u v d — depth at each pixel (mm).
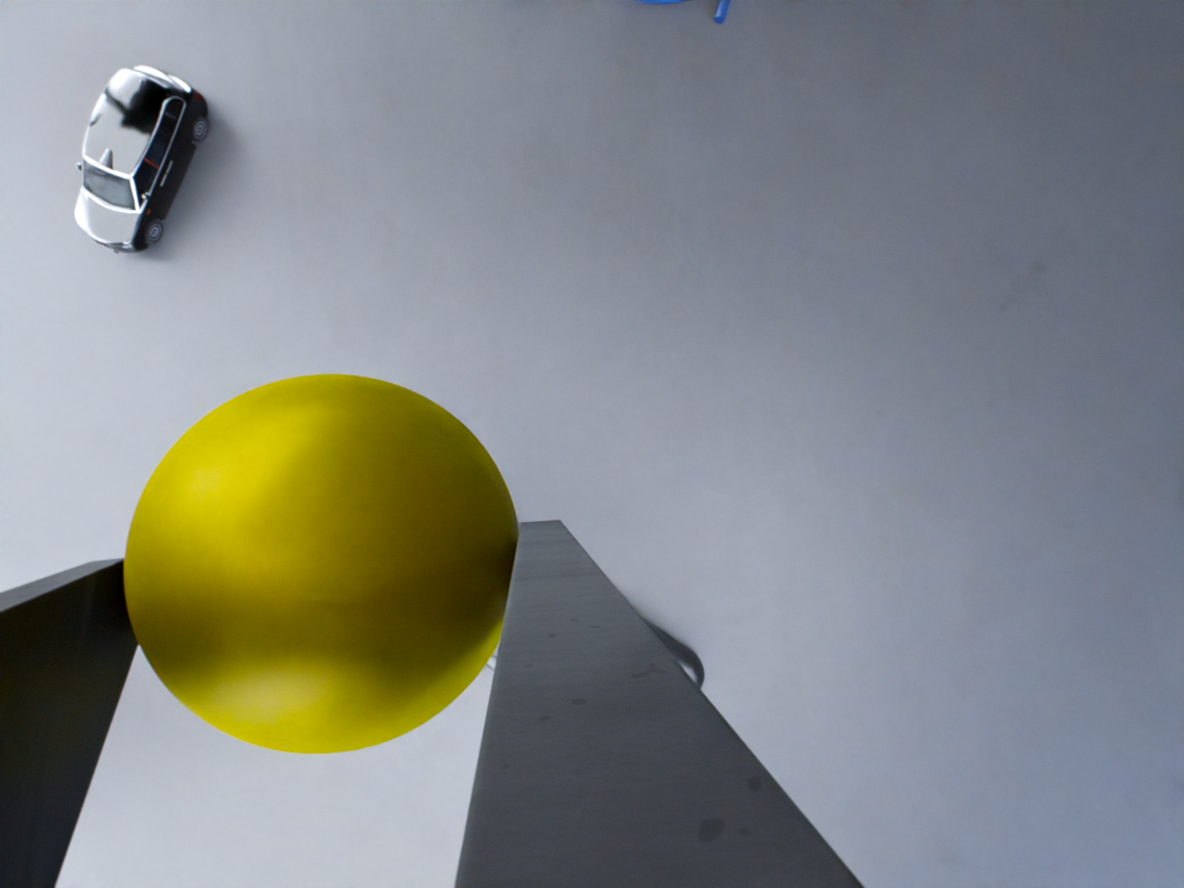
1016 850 444
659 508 453
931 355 449
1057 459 446
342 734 110
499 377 458
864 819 447
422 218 460
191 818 461
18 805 94
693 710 51
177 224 466
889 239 451
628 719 50
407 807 457
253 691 102
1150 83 446
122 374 466
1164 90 446
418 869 456
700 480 453
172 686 108
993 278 448
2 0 471
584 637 67
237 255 464
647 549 453
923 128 451
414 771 457
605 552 454
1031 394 447
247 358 463
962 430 448
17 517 467
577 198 457
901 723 447
